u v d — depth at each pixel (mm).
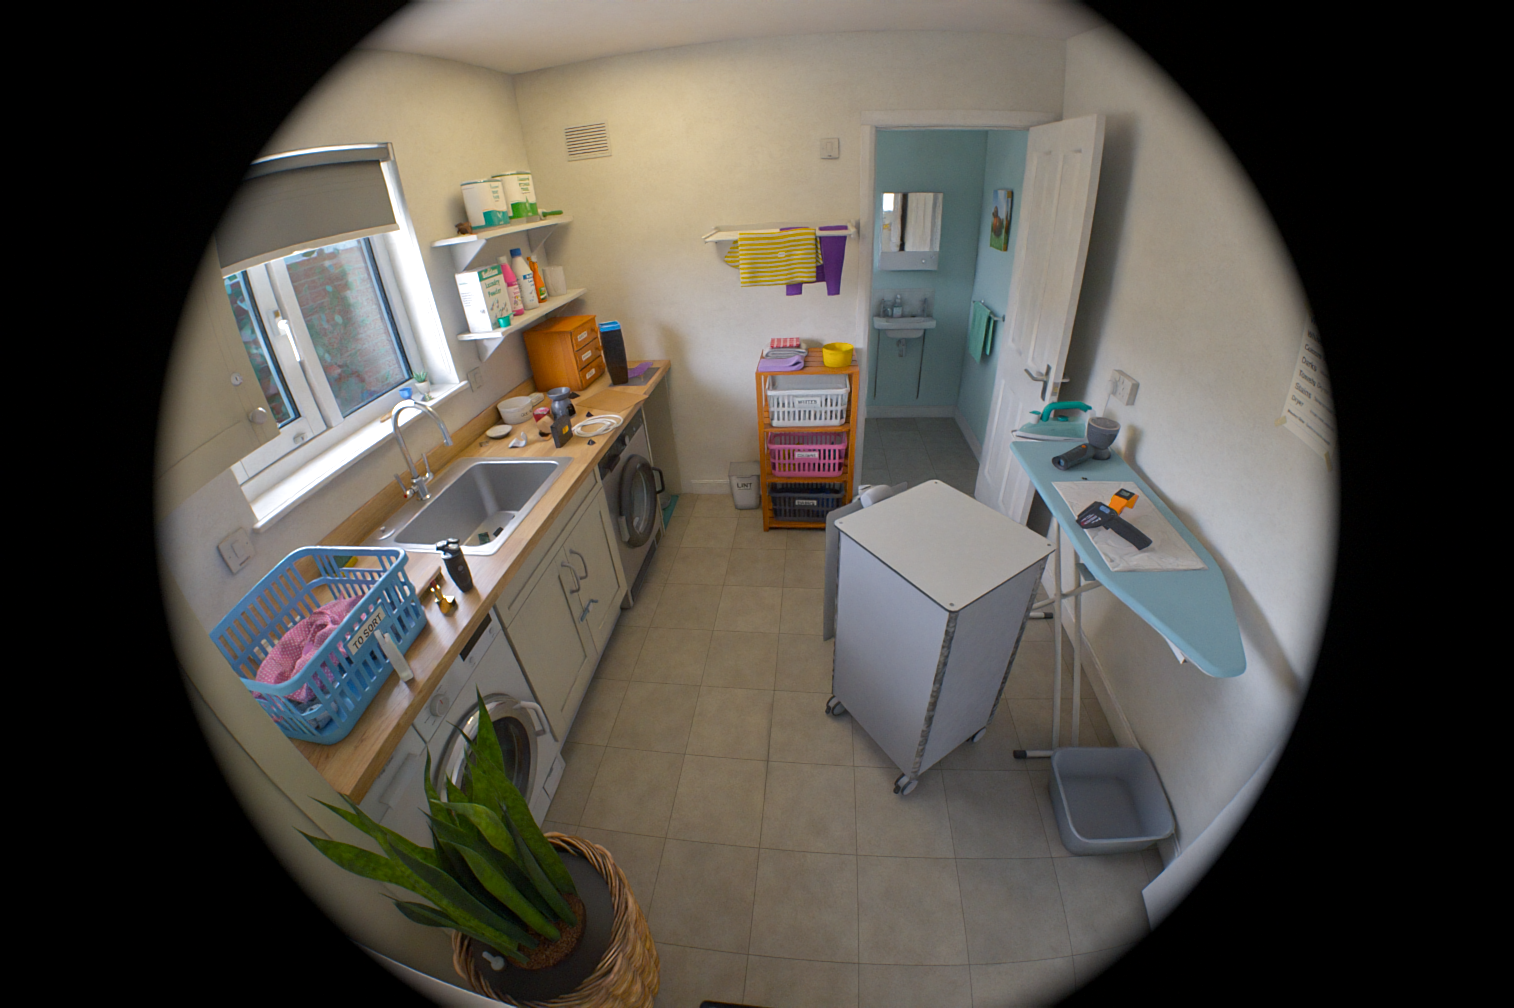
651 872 1492
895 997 1161
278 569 1107
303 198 1300
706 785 1734
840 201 2409
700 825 1615
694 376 2973
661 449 3232
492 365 2273
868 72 2101
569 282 2766
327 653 886
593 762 1825
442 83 1772
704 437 3175
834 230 2227
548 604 1695
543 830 1611
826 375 2821
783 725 1918
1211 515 1319
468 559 1425
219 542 1090
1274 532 1072
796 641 2266
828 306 2680
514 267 2243
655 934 1340
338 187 1427
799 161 2336
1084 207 1667
